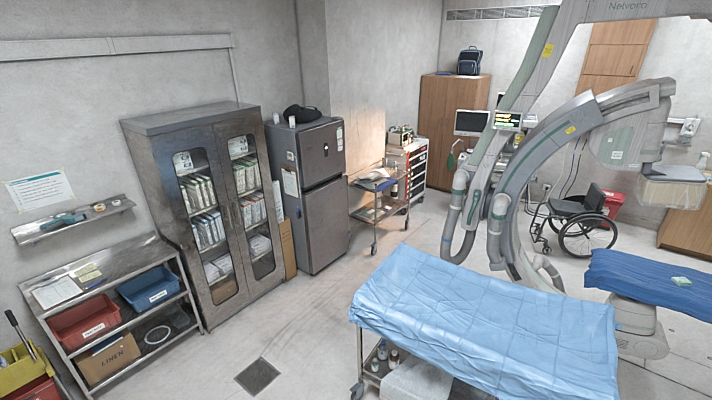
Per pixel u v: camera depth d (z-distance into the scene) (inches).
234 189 113.80
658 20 148.19
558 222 187.92
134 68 97.80
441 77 196.75
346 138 155.19
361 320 84.79
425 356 77.10
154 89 103.28
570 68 174.07
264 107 135.19
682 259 156.14
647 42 150.12
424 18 190.31
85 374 97.49
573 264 154.82
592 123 81.14
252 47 124.04
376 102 164.98
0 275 87.95
